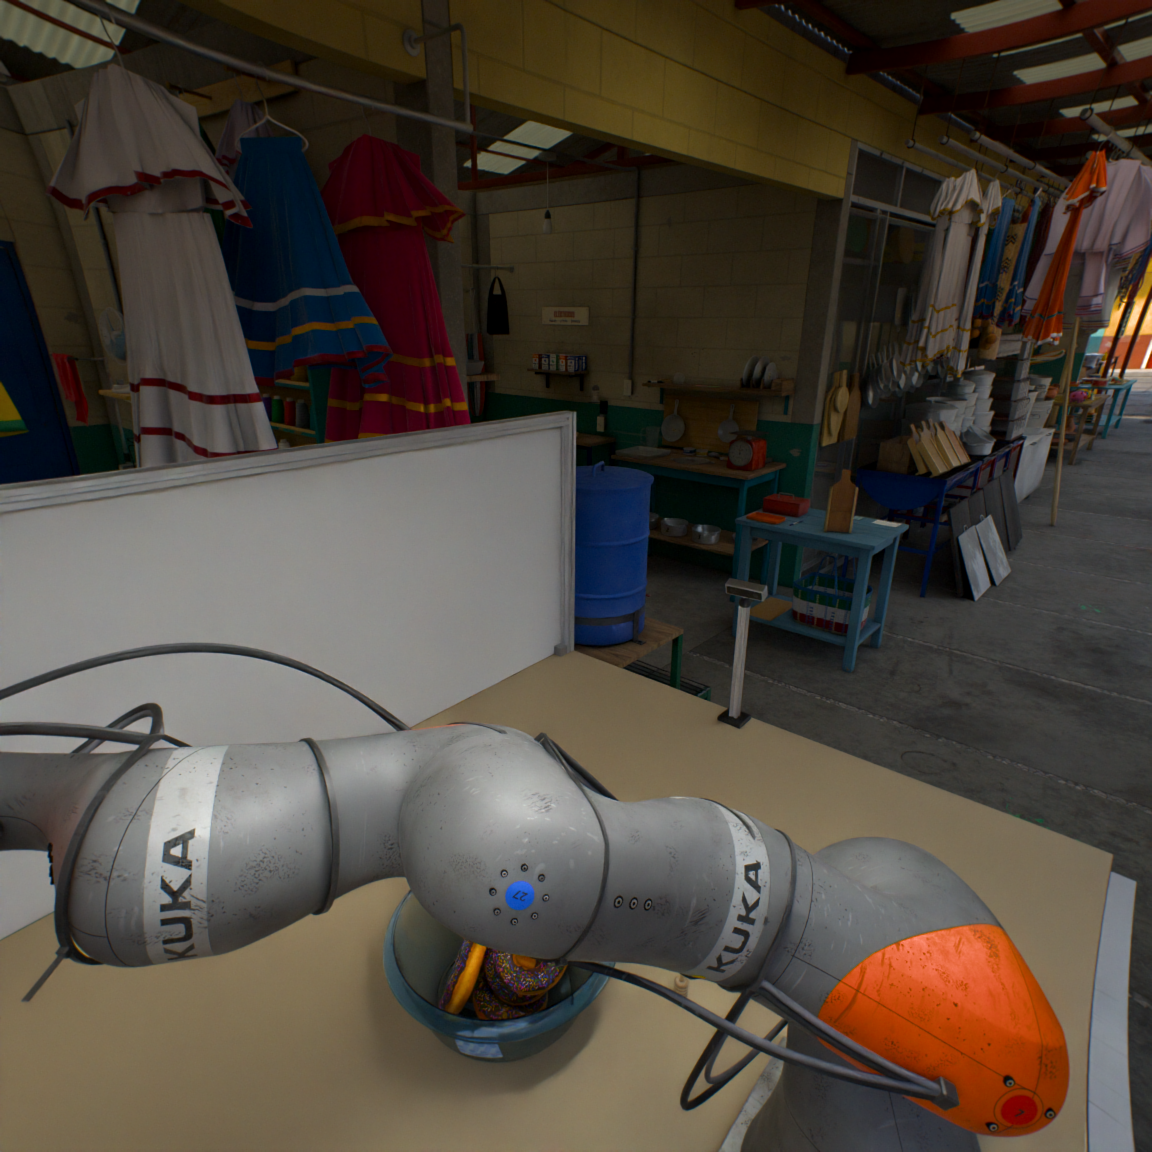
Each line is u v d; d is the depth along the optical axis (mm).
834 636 4048
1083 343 12304
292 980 1083
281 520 1353
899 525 4040
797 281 4634
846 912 581
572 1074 953
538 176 5759
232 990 1070
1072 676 3976
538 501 1892
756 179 3697
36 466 4382
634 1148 875
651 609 4812
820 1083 717
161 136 1414
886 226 4914
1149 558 5872
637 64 2781
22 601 1078
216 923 454
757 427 5055
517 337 6301
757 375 4758
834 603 4011
